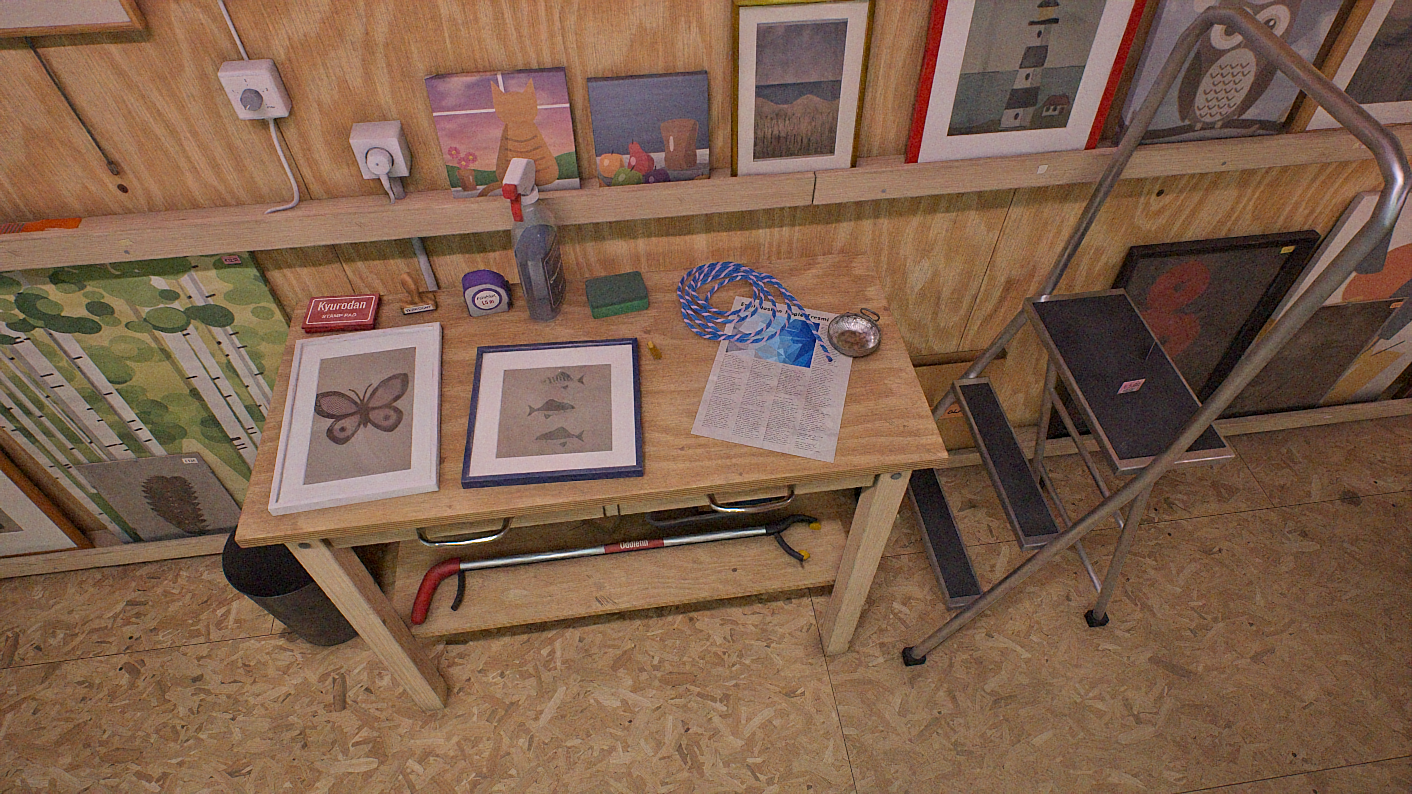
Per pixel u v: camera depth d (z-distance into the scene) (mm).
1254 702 1728
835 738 1672
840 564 1543
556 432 1162
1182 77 1302
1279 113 1373
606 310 1308
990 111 1297
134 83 1115
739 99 1234
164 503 1770
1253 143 1373
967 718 1701
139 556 1852
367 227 1250
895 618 1840
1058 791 1612
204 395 1559
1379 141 883
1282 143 1382
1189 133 1375
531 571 1610
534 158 1249
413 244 1371
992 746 1665
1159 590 1890
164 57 1094
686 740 1667
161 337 1440
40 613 1827
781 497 1710
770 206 1330
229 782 1607
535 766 1632
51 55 1072
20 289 1325
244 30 1082
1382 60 1339
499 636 1803
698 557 1634
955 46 1212
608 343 1257
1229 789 1618
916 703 1719
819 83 1237
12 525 1765
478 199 1251
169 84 1123
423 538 1132
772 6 1148
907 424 1189
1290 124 1461
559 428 1167
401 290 1466
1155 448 1300
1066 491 2062
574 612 1557
